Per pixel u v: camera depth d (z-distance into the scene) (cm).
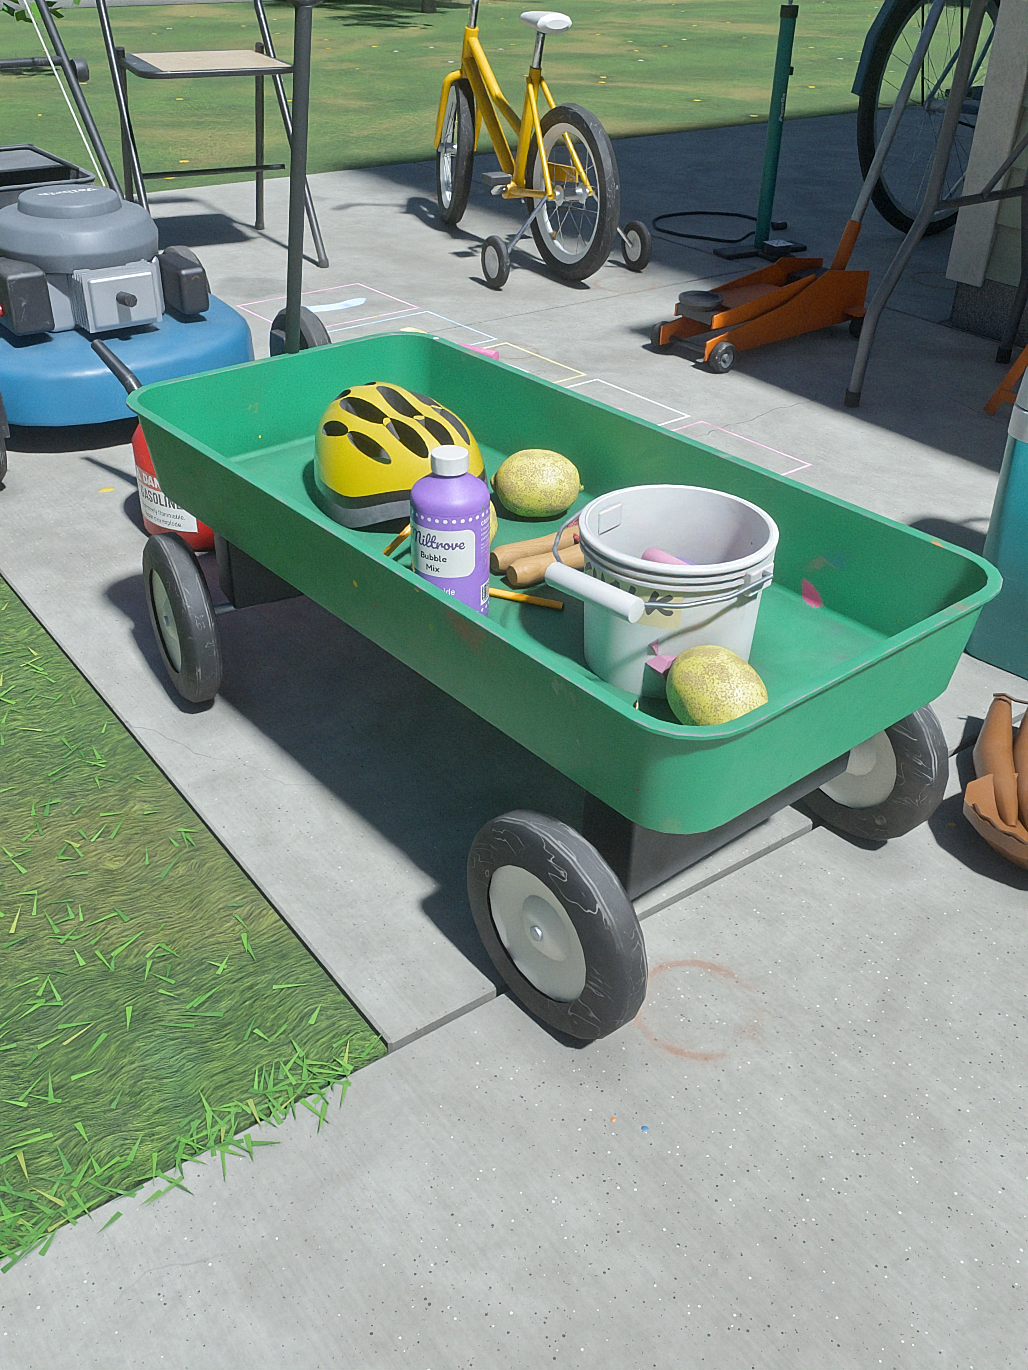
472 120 331.4
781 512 122.9
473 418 155.3
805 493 120.2
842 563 119.0
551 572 103.6
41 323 206.8
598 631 108.7
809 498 120.0
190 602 137.4
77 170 252.1
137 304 210.8
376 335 158.3
